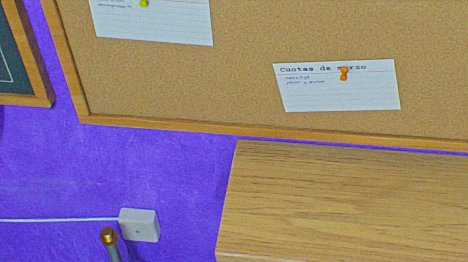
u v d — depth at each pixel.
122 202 1.279
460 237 1.021
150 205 1.273
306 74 1.007
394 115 1.034
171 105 1.085
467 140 1.045
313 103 1.040
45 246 1.402
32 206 1.325
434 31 0.931
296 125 1.074
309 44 0.974
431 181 1.066
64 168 1.241
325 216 1.053
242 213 1.066
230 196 1.081
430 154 1.087
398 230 1.034
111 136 1.172
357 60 0.979
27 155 1.233
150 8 0.972
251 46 0.990
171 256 1.363
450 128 1.034
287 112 1.060
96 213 1.310
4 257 1.448
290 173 1.091
